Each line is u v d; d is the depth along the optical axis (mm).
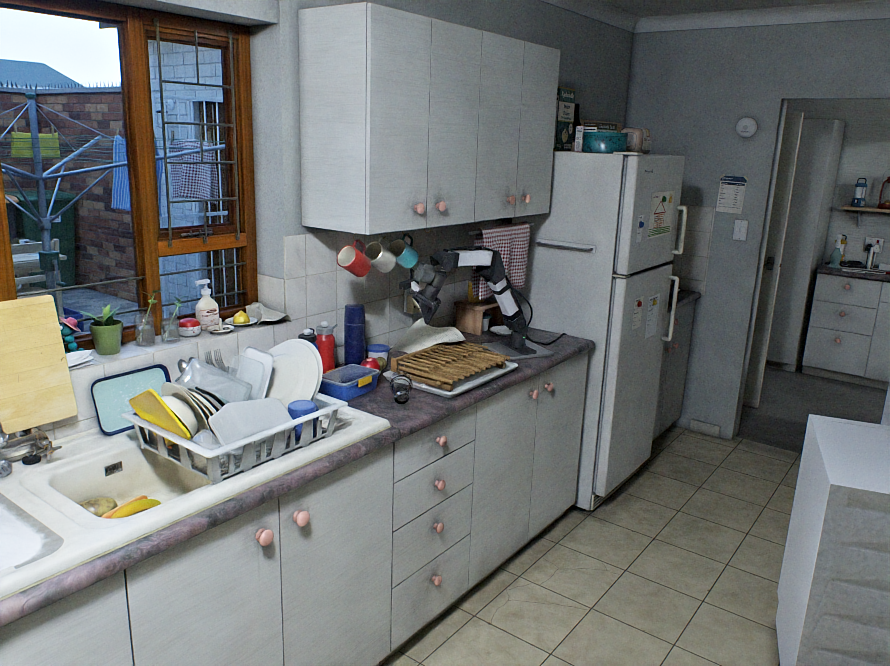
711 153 4191
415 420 2238
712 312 4360
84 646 1467
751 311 4241
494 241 2973
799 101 5841
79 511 1604
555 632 2639
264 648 1897
